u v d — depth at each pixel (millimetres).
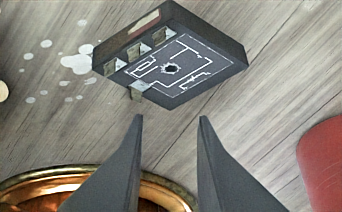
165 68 319
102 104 363
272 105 372
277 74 353
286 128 388
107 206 206
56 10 312
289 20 324
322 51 342
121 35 318
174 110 370
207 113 374
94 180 219
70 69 342
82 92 355
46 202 396
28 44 327
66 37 325
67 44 328
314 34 332
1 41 325
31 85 349
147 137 387
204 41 307
